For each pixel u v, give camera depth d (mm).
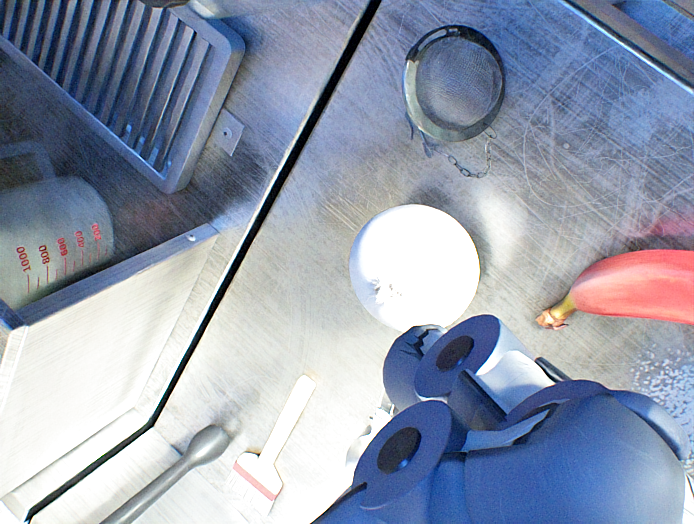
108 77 580
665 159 402
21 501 629
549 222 449
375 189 507
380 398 555
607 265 415
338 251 542
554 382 107
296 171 537
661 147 401
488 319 116
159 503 685
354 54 479
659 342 440
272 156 543
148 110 569
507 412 93
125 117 580
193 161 572
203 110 534
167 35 528
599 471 63
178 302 633
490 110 412
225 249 602
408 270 429
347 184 517
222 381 663
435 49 409
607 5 525
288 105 520
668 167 403
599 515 62
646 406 67
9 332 434
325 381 595
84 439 689
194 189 597
